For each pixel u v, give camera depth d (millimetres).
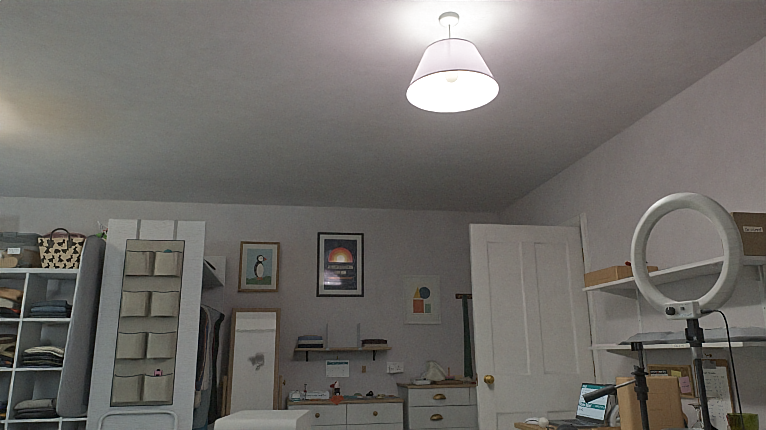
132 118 3235
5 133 3426
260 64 2654
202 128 3389
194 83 2831
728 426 2435
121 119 3246
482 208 5341
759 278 2441
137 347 3328
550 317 3784
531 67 2714
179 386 3374
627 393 2416
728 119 2663
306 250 5088
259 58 2601
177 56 2575
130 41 2448
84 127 3352
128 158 3882
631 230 3386
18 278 4508
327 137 3553
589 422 3266
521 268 3827
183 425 3327
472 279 3757
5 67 2652
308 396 4569
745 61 2573
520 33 2425
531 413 3602
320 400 4417
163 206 4964
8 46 2475
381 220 5278
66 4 2187
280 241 5067
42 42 2447
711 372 2701
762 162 2464
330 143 3655
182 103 3052
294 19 2303
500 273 3798
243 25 2340
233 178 4347
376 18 2303
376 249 5202
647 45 2532
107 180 4357
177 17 2279
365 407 4397
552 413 3629
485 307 3710
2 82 2795
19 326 4123
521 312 3758
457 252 5331
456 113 3223
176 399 3354
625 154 3471
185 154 3820
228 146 3684
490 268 3794
